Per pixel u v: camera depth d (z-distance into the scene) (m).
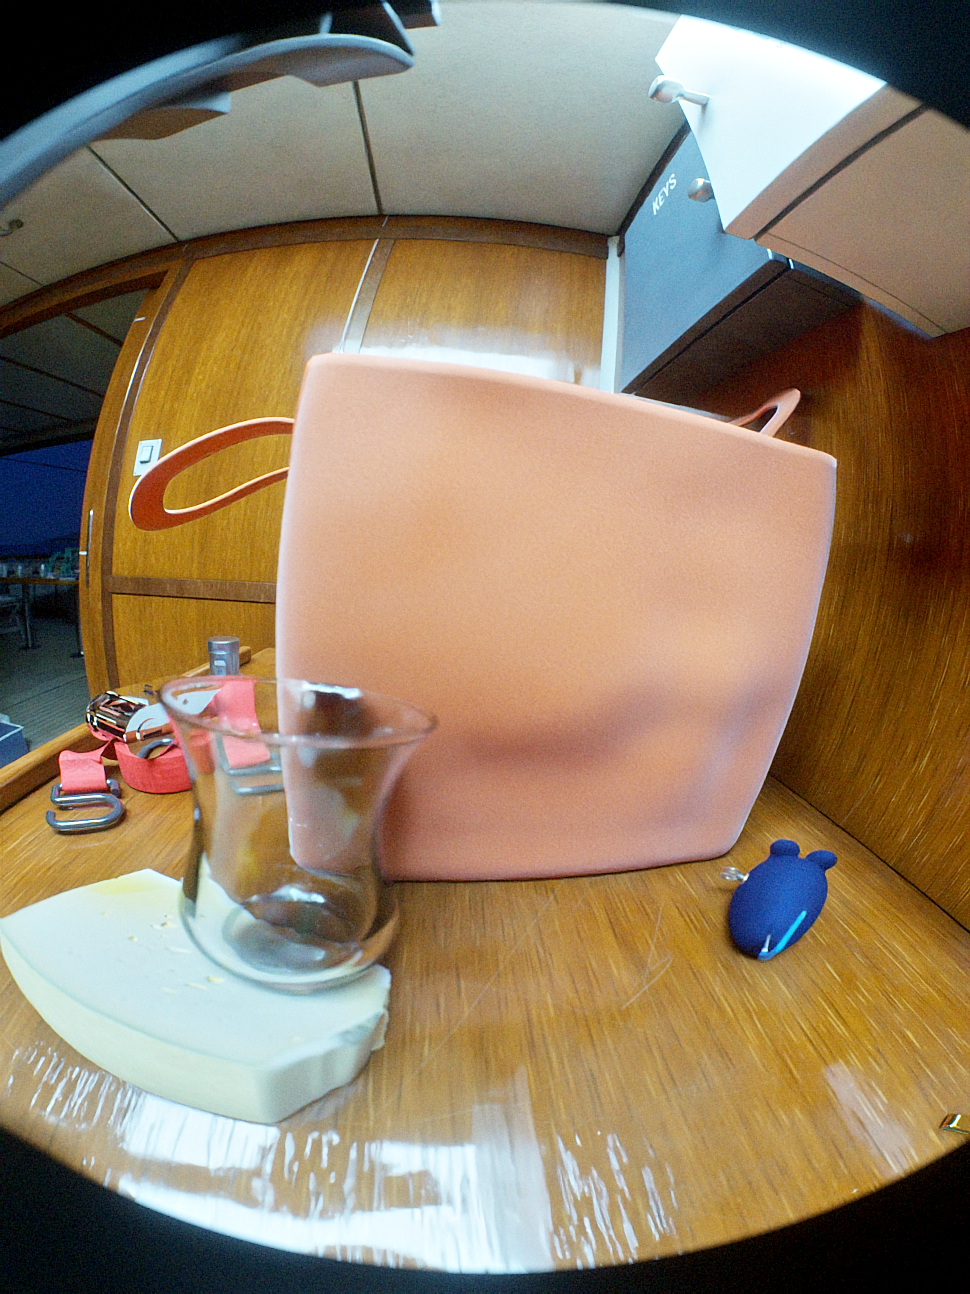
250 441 0.735
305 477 0.113
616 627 0.137
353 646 0.123
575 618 0.134
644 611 0.140
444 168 0.424
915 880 0.128
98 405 1.768
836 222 0.068
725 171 0.076
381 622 0.123
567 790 0.153
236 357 0.681
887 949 0.093
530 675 0.134
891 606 0.188
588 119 0.240
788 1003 0.081
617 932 0.131
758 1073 0.053
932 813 0.136
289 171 0.372
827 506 0.140
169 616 0.805
